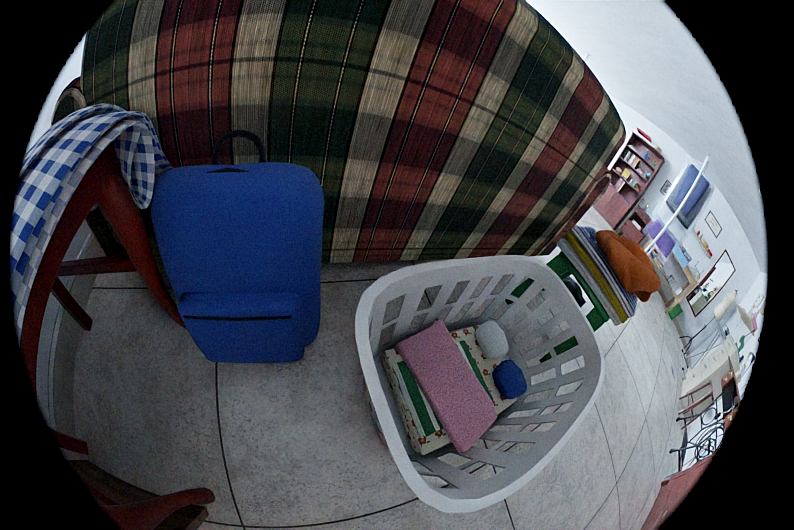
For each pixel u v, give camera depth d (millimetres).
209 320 275
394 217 502
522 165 464
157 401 258
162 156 191
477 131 373
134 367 268
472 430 368
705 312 1022
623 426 464
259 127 269
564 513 242
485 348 506
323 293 581
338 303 575
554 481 333
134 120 111
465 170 444
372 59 239
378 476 327
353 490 295
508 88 305
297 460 310
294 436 341
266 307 299
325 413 393
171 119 192
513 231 685
